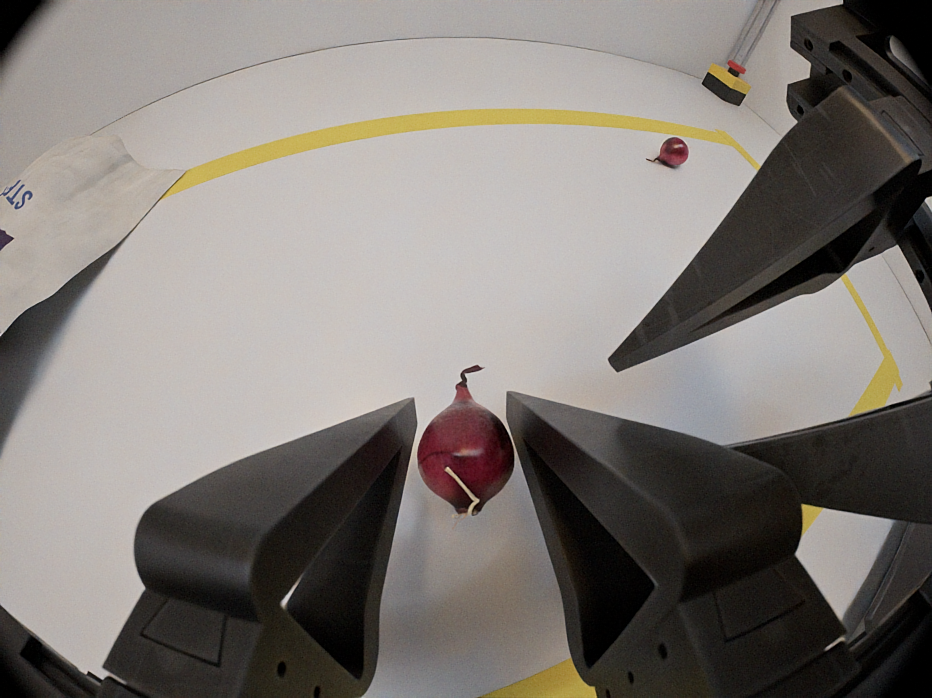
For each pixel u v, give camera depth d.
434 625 0.106
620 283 0.180
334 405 0.139
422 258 0.175
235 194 0.191
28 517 0.089
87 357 0.134
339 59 0.306
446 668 0.099
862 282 0.243
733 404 0.154
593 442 0.051
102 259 0.163
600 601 0.052
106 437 0.119
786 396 0.160
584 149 0.241
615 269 0.185
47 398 0.119
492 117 0.249
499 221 0.192
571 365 0.156
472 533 0.122
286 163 0.206
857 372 0.179
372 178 0.201
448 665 0.099
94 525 0.100
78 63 0.167
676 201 0.226
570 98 0.289
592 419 0.063
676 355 0.164
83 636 0.073
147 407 0.128
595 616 0.050
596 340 0.163
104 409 0.124
